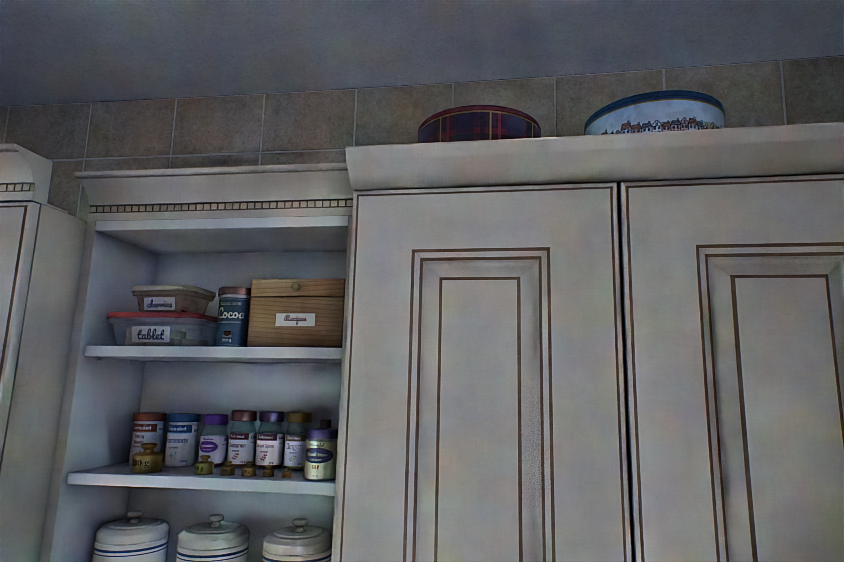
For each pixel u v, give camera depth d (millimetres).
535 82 1211
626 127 896
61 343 1025
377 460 796
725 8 994
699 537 719
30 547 965
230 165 1288
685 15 1013
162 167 1313
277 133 1283
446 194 848
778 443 725
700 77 1159
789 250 765
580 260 801
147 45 1139
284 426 1145
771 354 744
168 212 1061
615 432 755
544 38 1082
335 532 915
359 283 844
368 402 812
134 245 1185
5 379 920
